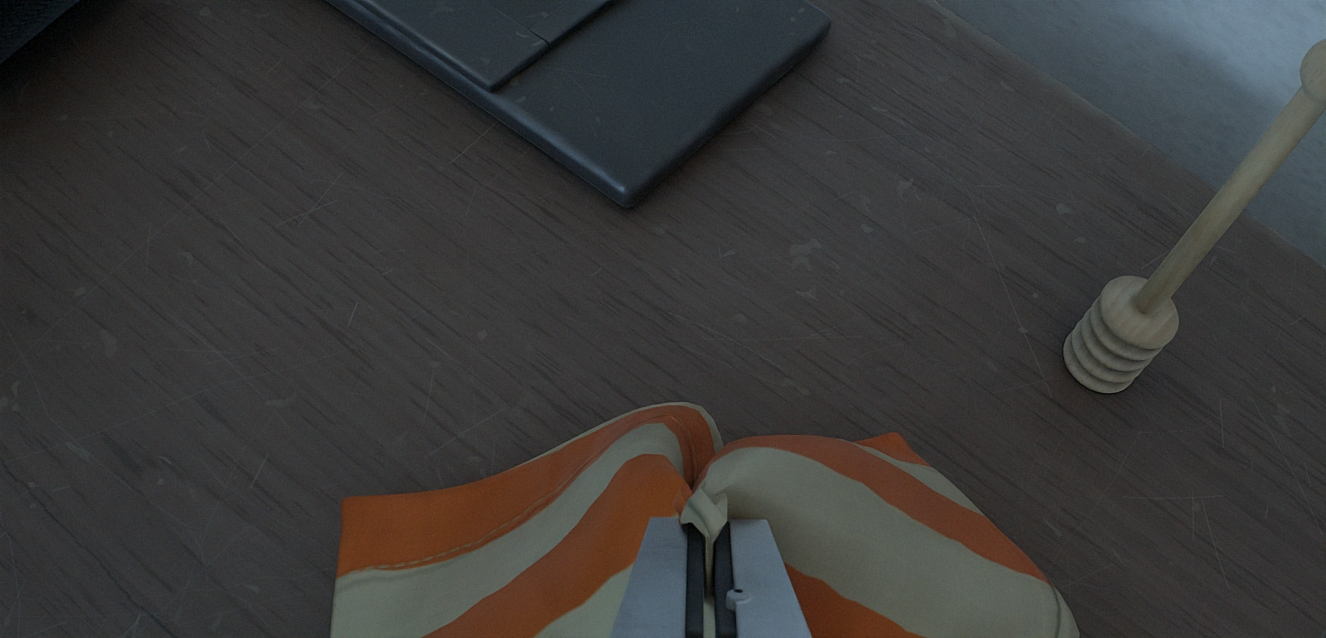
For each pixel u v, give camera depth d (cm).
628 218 26.9
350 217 25.3
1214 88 37.7
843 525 16.1
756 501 14.6
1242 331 29.4
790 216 27.9
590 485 18.1
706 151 28.3
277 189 25.3
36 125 24.7
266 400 23.0
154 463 21.9
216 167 25.2
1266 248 31.0
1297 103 19.3
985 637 18.7
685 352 25.6
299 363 23.5
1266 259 30.8
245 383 23.1
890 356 26.7
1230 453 27.6
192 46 26.6
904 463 22.5
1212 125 38.8
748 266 27.0
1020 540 25.2
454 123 27.1
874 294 27.4
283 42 27.2
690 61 28.0
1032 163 30.5
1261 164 20.6
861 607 16.9
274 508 22.0
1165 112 39.6
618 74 27.3
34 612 20.1
